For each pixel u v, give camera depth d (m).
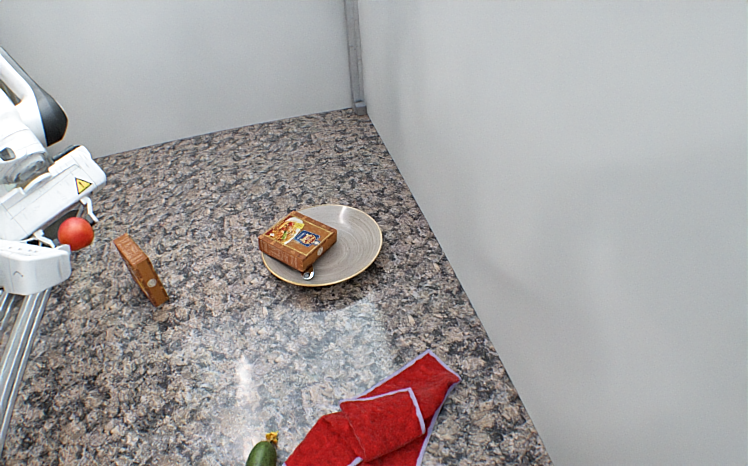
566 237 0.528
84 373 0.834
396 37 1.051
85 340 0.900
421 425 0.702
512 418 0.725
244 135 1.556
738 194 0.277
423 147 1.034
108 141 1.510
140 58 1.360
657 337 0.393
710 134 0.292
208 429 0.741
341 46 1.506
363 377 0.809
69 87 1.348
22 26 1.176
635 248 0.407
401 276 0.995
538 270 0.615
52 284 0.527
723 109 0.274
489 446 0.692
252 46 1.433
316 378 0.813
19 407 0.770
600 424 0.512
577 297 0.527
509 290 0.724
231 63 1.453
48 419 0.752
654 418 0.408
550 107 0.502
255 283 1.006
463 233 0.889
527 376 0.709
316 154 1.417
